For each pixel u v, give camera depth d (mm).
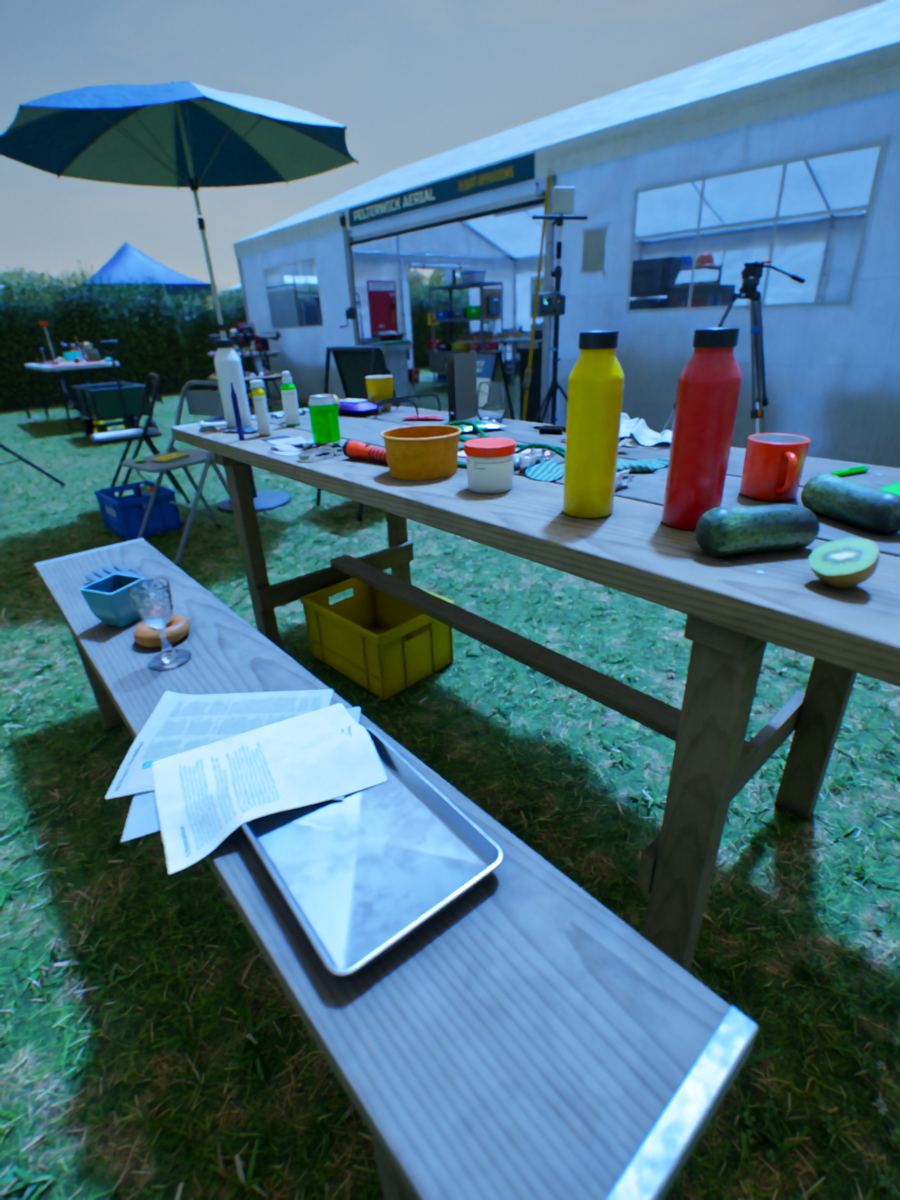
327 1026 495
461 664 1856
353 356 3225
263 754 810
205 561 2777
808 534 647
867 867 1123
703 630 642
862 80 2923
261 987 961
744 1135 751
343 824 692
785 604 550
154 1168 751
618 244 4199
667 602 631
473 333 10147
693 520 738
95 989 966
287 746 821
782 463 818
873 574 605
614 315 4397
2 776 1452
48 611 2330
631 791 1332
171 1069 855
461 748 1490
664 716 1112
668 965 531
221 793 717
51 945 1039
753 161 3421
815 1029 858
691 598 607
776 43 5049
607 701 1175
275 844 668
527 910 587
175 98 2174
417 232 10377
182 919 1079
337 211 6434
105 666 1054
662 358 4222
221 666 1040
